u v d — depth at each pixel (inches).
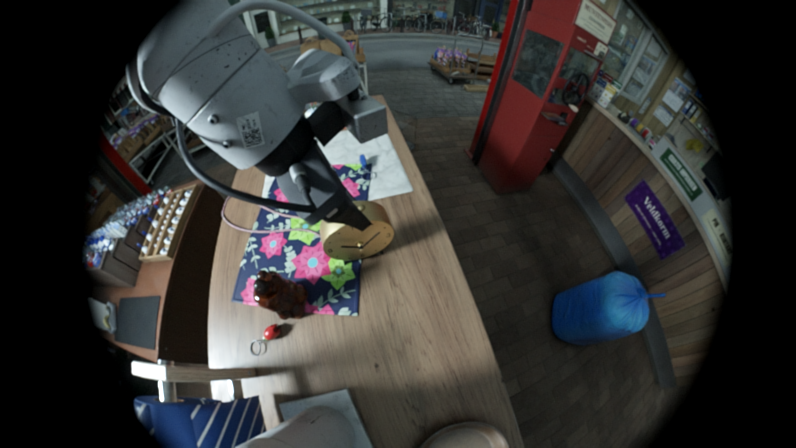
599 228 57.56
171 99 2.03
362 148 20.80
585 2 15.21
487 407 9.56
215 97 2.63
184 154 2.84
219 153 3.87
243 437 5.57
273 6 2.22
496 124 55.90
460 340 11.85
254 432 6.48
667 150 26.36
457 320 12.51
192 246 26.23
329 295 12.89
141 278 18.30
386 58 151.95
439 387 10.32
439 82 119.03
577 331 35.39
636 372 33.19
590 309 32.83
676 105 39.48
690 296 23.16
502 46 40.79
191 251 25.85
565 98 36.64
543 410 32.93
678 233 27.78
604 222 54.99
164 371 3.65
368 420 9.08
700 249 20.74
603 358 37.81
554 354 40.14
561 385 35.67
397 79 118.58
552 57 33.16
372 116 5.11
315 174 5.39
